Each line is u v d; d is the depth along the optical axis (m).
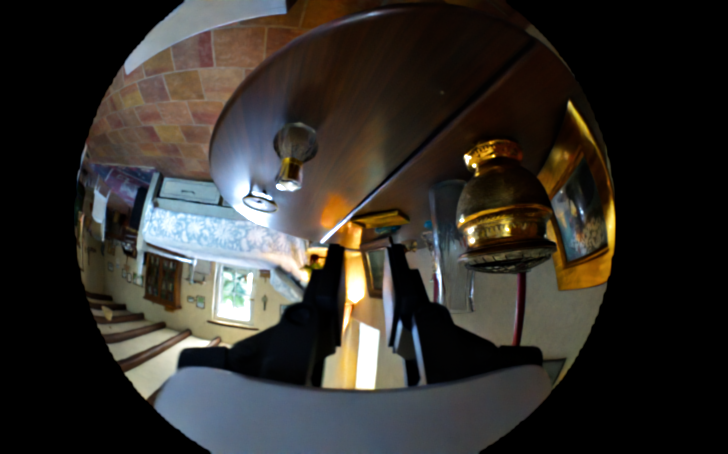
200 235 1.804
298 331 0.060
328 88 0.185
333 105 0.207
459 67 0.141
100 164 1.394
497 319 0.533
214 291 4.848
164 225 1.694
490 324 0.554
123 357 1.292
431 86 0.169
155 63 0.605
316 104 0.206
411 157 0.298
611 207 0.068
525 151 0.226
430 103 0.190
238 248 1.885
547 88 0.117
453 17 0.094
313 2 0.530
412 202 0.443
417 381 0.060
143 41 0.124
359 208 0.503
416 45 0.130
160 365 2.045
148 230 1.631
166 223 1.705
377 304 1.389
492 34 0.095
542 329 0.358
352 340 1.878
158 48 0.191
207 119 1.181
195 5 0.133
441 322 0.062
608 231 0.081
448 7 0.089
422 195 0.405
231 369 0.052
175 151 1.504
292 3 0.216
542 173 0.246
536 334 0.372
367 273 0.863
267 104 0.204
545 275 0.403
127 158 1.473
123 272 3.948
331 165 0.325
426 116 0.209
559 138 0.165
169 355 2.615
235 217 2.032
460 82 0.156
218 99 1.024
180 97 0.939
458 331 0.061
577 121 0.107
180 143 1.404
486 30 0.094
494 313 0.552
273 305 5.138
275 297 5.205
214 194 2.057
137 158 1.516
